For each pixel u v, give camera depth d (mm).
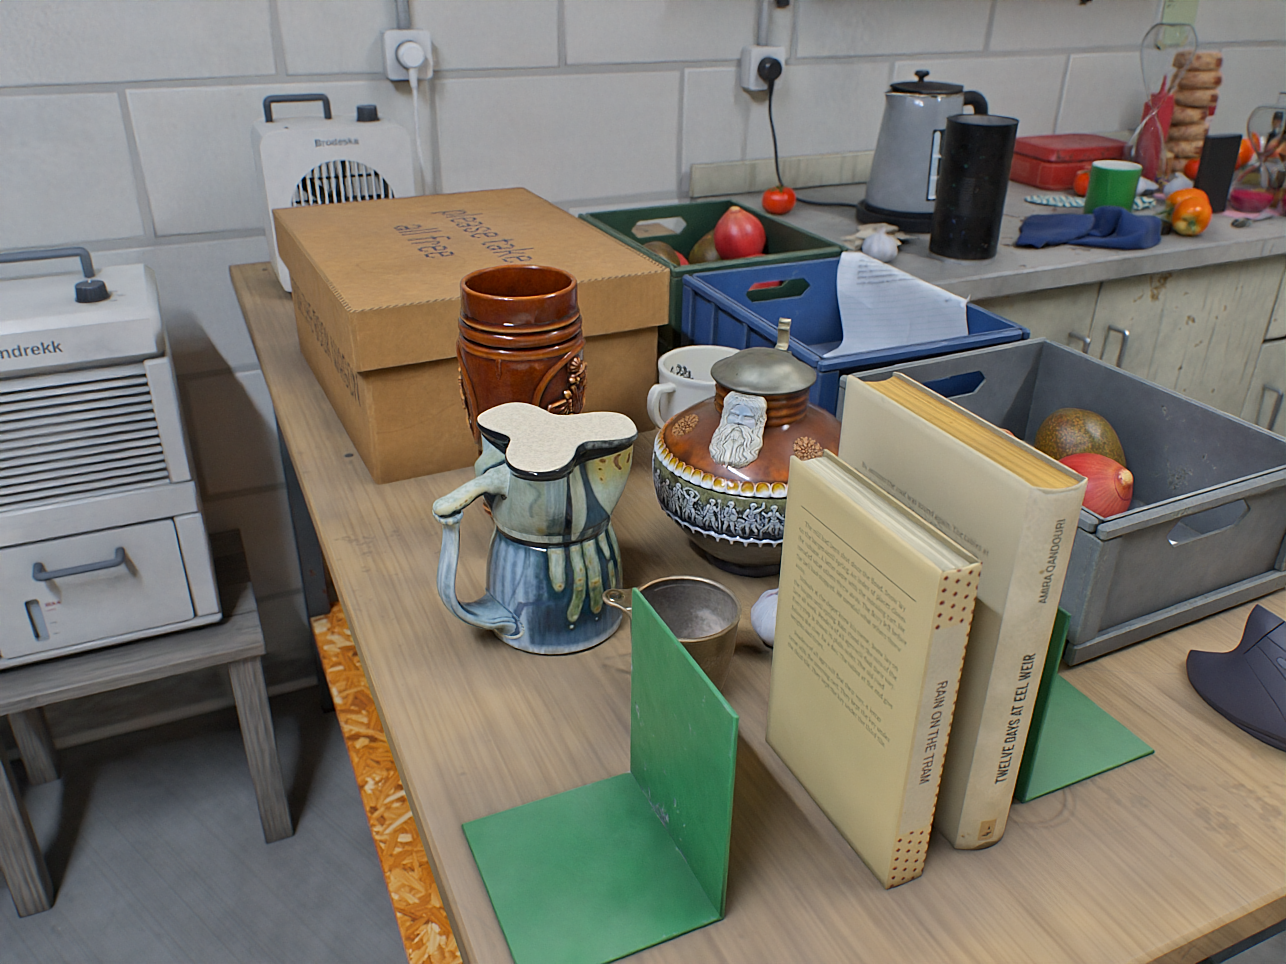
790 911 561
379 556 874
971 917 559
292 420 1114
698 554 883
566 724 691
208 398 1723
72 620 1443
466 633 779
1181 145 2139
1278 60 2416
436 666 744
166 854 1672
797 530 591
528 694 718
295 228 1148
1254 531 797
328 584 1967
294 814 1751
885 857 568
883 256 1519
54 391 1313
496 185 1774
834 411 990
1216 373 1854
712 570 861
